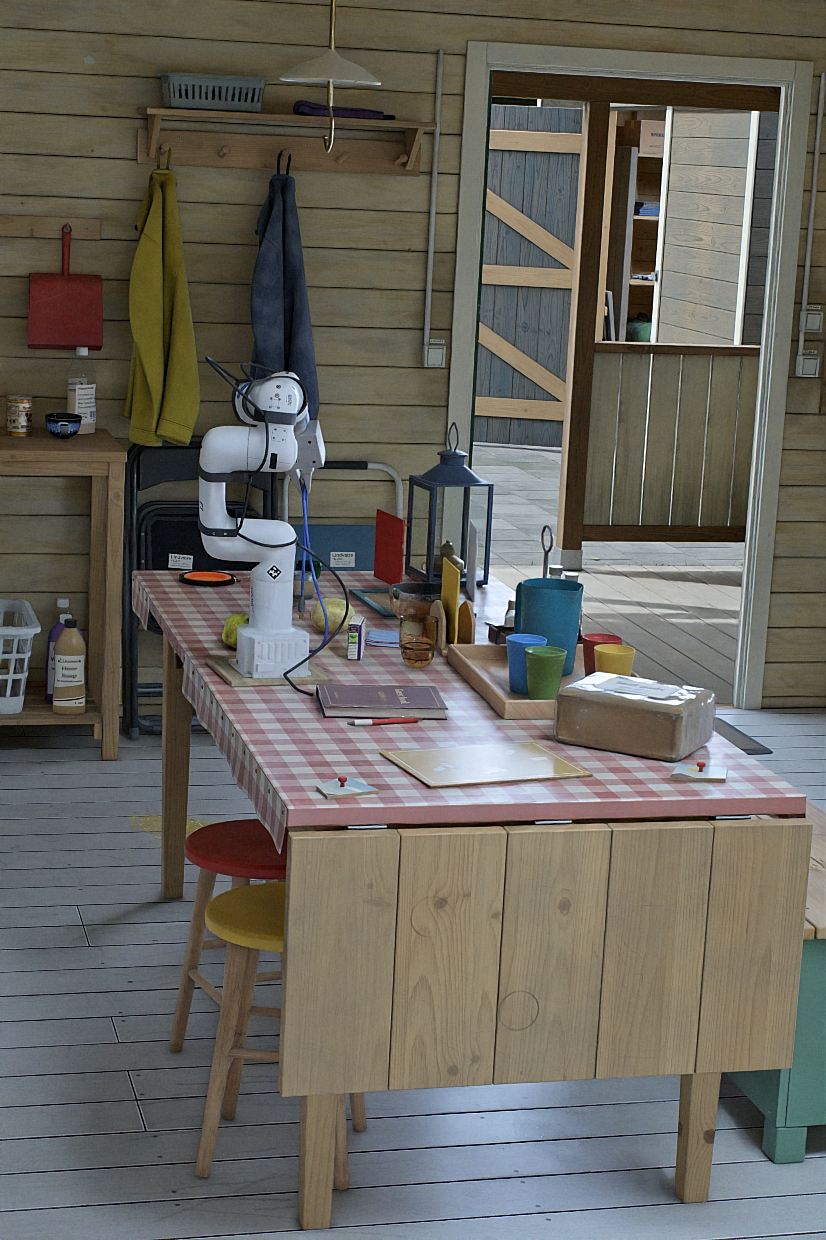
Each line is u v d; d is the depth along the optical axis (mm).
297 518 6901
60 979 4749
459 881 3501
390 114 6712
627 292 14126
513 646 4193
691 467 9761
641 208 14087
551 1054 3602
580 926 3567
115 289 6624
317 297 6773
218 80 6400
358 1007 3504
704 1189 3872
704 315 11644
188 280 6670
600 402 9600
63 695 6395
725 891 3616
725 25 6902
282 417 4087
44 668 6811
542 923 3550
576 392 9528
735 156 11237
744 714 7318
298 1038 3491
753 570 7299
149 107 6539
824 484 7298
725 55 6921
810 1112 4035
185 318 6495
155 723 6732
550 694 4114
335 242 6752
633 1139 4116
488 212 13360
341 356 6828
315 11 6596
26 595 6748
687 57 6880
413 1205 3817
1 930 5022
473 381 7035
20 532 6705
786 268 7098
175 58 6529
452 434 6948
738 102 9446
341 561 6890
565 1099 4275
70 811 5921
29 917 5113
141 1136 4027
